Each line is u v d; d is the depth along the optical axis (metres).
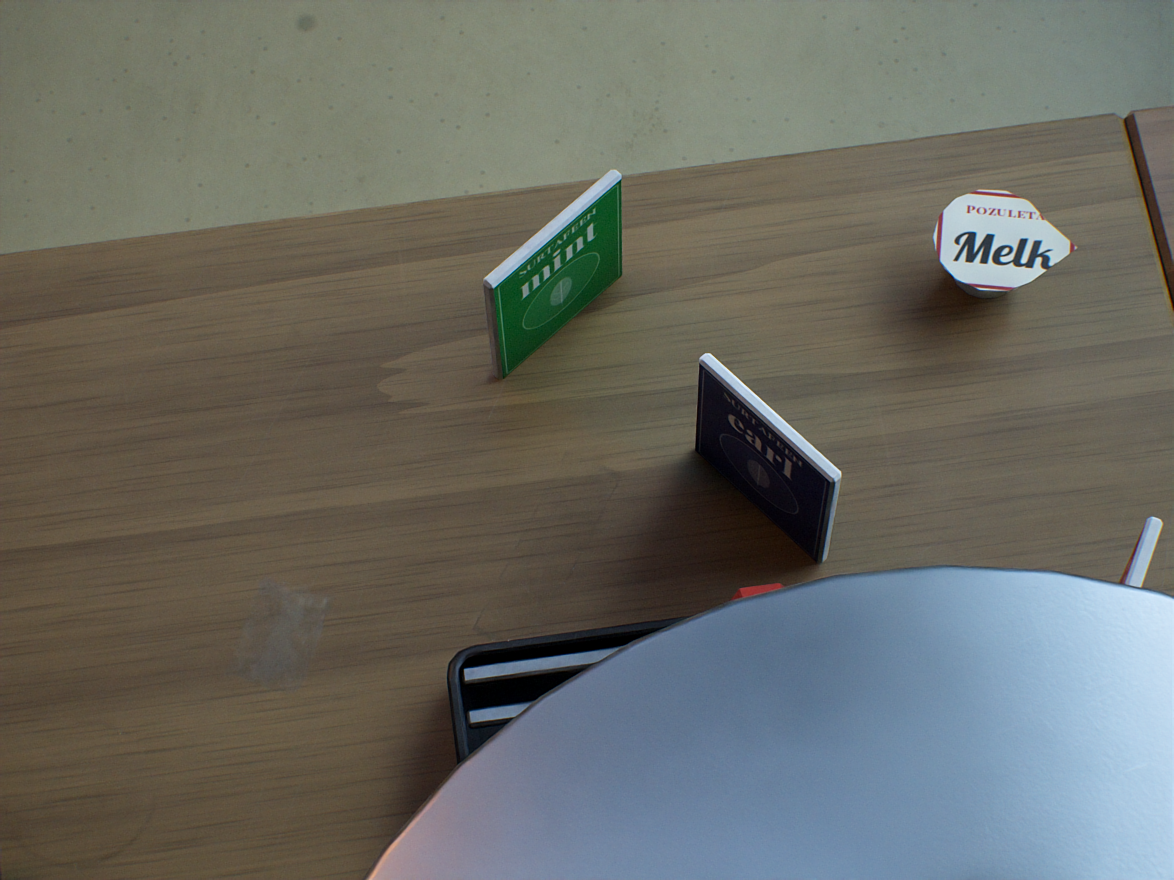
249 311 0.966
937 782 0.457
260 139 2.041
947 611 0.479
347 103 2.054
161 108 2.054
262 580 0.922
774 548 0.925
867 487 0.935
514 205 0.983
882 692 0.469
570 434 0.944
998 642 0.475
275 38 2.080
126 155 2.037
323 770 0.893
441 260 0.974
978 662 0.472
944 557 0.923
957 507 0.931
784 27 2.080
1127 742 0.463
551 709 0.474
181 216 2.014
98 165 2.033
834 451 0.941
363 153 2.036
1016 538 0.926
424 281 0.970
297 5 2.092
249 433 0.945
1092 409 0.947
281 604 0.918
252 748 0.897
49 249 0.979
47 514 0.933
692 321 0.962
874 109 2.048
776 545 0.926
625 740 0.468
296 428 0.946
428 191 2.021
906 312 0.963
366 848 0.882
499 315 0.909
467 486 0.936
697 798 0.459
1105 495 0.933
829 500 0.872
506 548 0.926
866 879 0.446
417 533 0.929
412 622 0.915
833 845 0.451
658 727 0.469
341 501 0.934
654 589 0.919
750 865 0.450
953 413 0.946
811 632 0.477
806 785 0.458
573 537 0.928
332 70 2.067
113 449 0.943
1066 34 2.075
